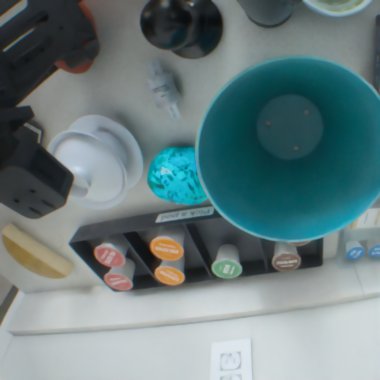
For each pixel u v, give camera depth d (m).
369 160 0.254
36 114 0.160
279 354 0.370
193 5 0.139
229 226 0.367
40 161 0.093
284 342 0.385
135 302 0.374
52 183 0.103
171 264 0.350
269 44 0.203
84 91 0.171
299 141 0.292
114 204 0.223
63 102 0.168
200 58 0.194
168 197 0.241
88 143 0.168
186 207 0.324
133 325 0.353
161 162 0.232
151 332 0.363
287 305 0.408
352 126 0.253
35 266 0.274
